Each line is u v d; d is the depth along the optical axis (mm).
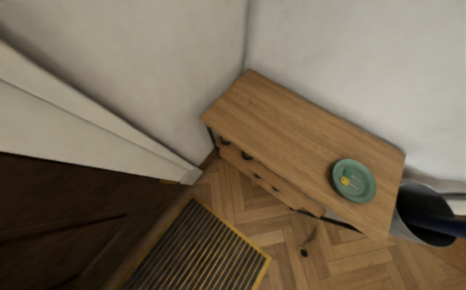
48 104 146
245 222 731
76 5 133
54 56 140
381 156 374
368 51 278
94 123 186
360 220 311
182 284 624
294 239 713
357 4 240
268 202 774
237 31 359
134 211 482
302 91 442
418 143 357
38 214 215
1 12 107
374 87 319
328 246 709
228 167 837
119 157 262
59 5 126
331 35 293
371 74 304
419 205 422
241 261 666
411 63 256
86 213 293
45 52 134
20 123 138
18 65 113
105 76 184
